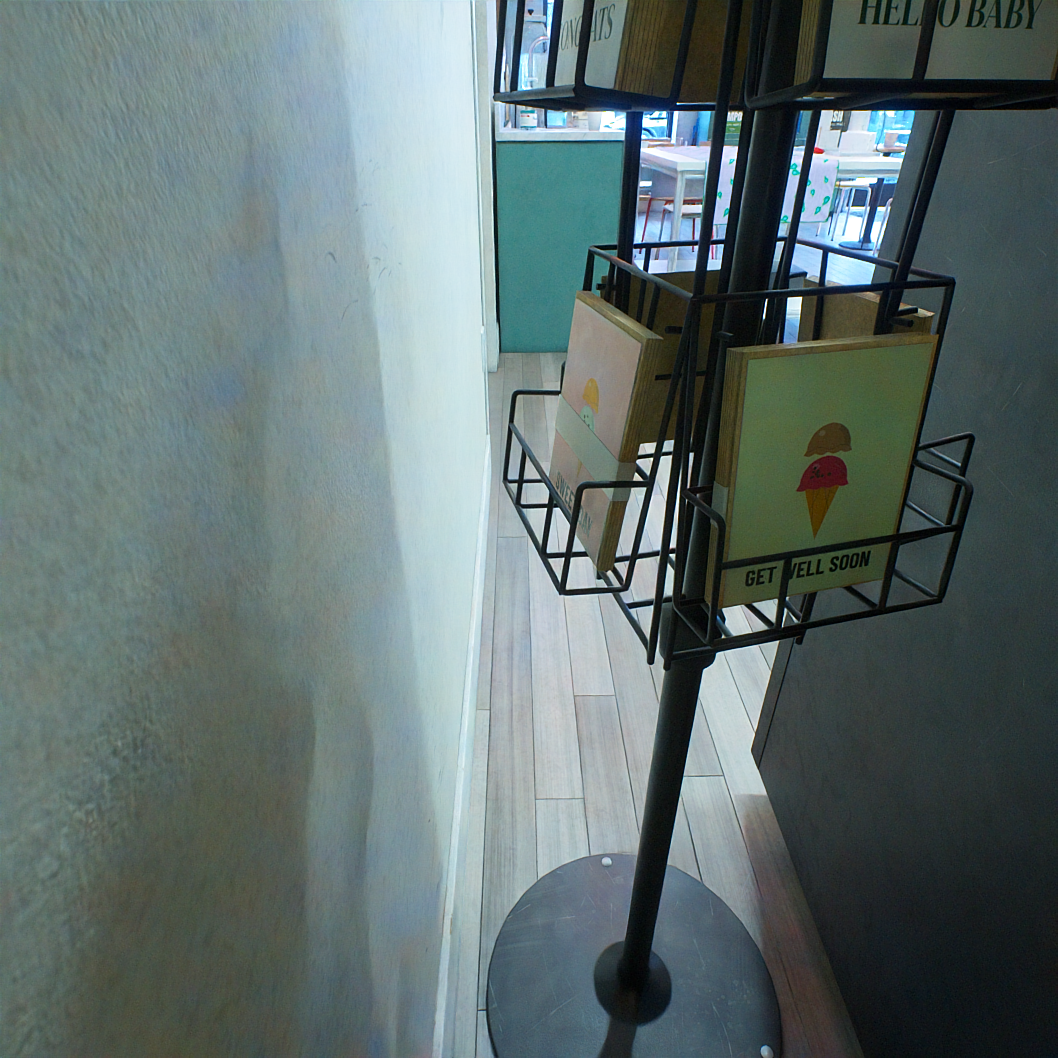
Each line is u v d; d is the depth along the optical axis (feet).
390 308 1.719
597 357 1.335
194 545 0.669
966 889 1.878
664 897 3.179
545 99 1.168
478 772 3.862
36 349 0.452
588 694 4.379
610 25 0.934
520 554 5.770
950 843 1.946
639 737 4.076
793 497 1.201
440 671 2.717
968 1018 1.875
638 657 4.675
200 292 0.687
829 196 9.070
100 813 0.515
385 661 1.610
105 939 0.520
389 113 1.731
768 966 2.981
